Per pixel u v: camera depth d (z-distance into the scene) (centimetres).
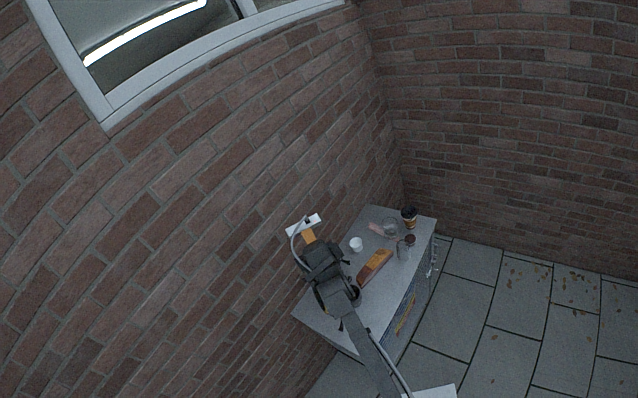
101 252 48.7
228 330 83.7
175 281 65.5
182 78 57.3
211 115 66.0
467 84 102.5
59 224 40.1
